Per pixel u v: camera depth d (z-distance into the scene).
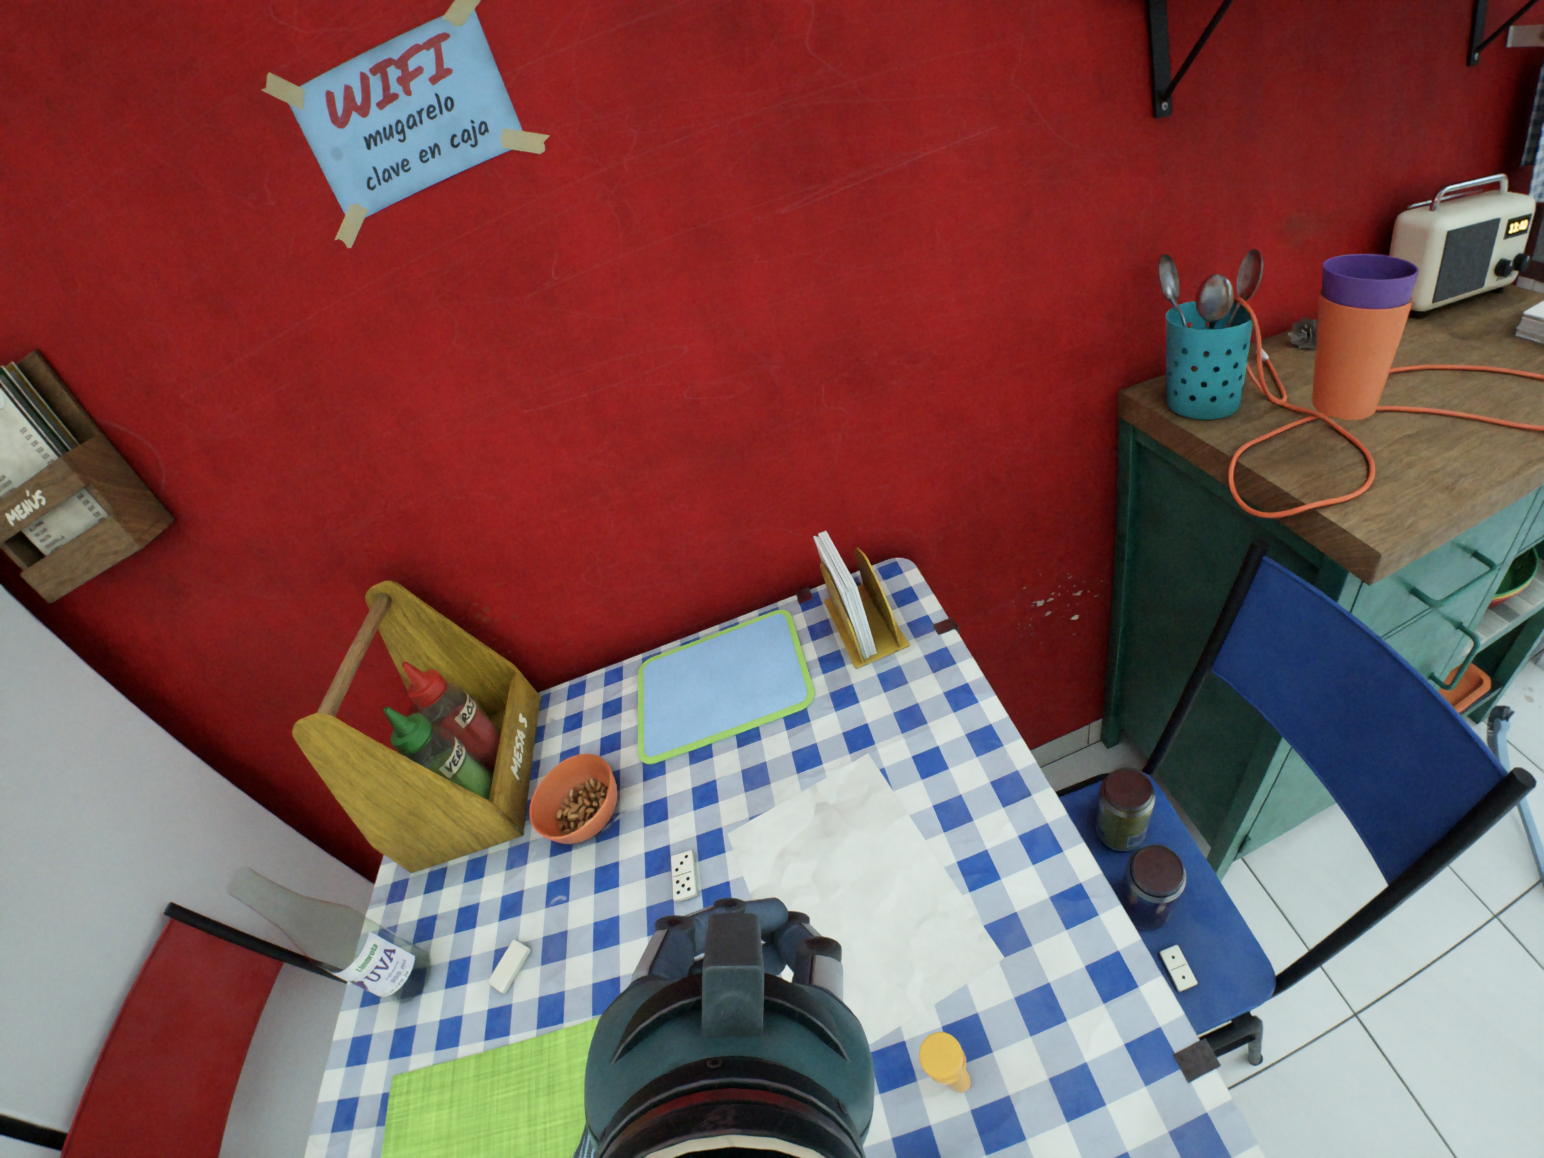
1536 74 0.632
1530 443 0.484
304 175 0.458
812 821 0.566
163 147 0.405
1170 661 0.921
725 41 0.490
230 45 0.383
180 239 0.450
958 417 0.768
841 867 0.521
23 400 0.444
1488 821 0.333
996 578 0.940
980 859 0.491
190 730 0.752
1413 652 0.653
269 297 0.504
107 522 0.506
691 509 0.755
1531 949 0.688
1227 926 0.595
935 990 0.418
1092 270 0.693
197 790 0.701
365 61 0.424
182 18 0.358
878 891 0.494
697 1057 0.113
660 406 0.674
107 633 0.635
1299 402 0.658
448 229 0.522
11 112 0.342
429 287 0.545
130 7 0.339
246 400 0.548
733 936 0.139
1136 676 1.059
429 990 0.509
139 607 0.631
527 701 0.780
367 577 0.697
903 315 0.678
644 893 0.549
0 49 0.314
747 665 0.756
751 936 0.139
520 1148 0.382
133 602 0.625
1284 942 0.864
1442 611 0.618
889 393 0.729
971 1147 0.330
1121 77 0.570
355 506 0.645
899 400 0.737
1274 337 0.797
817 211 0.595
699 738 0.684
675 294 0.611
